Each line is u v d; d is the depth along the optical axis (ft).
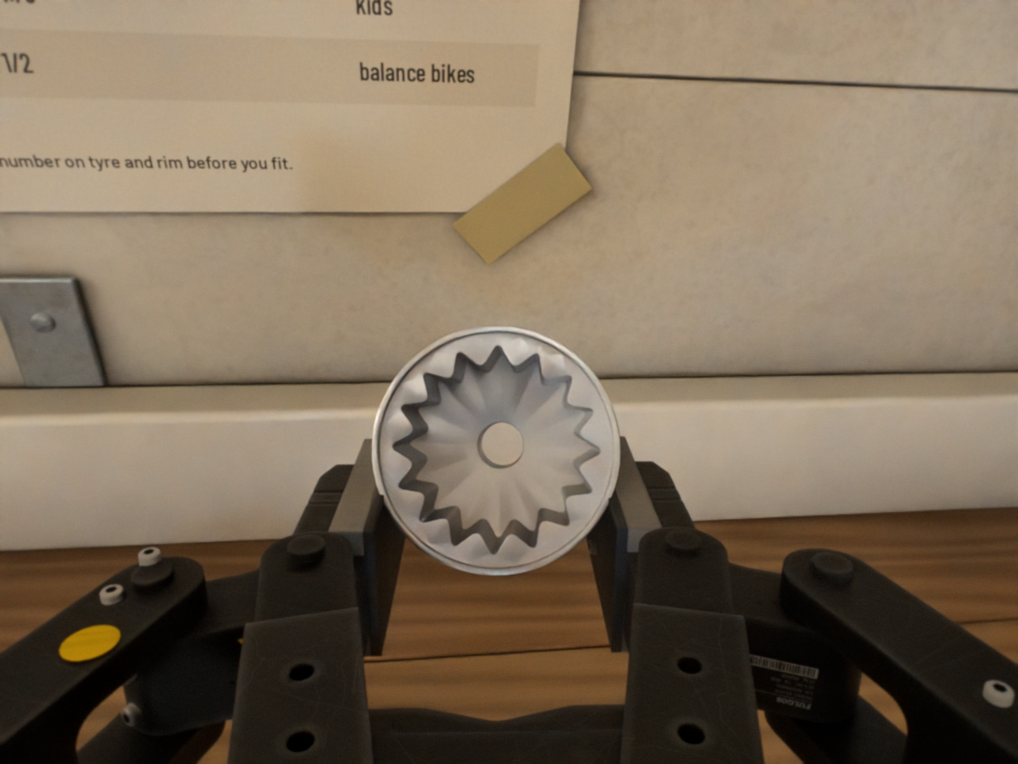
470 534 0.409
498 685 0.790
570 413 0.466
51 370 0.806
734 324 0.896
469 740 0.246
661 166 0.770
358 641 0.262
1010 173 0.823
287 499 0.882
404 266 0.800
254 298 0.801
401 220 0.770
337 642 0.261
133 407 0.802
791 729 0.336
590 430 0.407
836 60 0.730
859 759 0.315
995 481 1.016
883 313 0.913
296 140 0.703
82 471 0.822
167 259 0.764
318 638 0.263
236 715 0.230
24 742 0.248
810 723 0.334
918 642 0.287
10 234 0.731
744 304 0.881
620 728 0.255
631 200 0.788
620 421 0.873
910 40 0.727
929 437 0.951
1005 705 0.256
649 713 0.231
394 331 0.846
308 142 0.706
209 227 0.750
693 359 0.920
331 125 0.699
